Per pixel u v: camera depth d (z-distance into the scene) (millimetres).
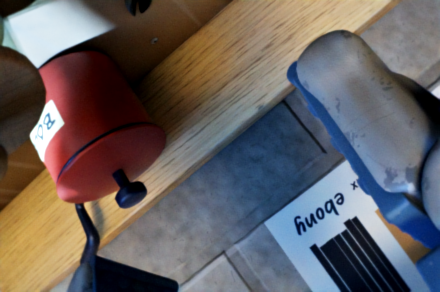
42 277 381
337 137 61
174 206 376
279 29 350
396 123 55
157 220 379
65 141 269
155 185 361
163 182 359
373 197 53
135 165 309
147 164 327
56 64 287
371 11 330
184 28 360
